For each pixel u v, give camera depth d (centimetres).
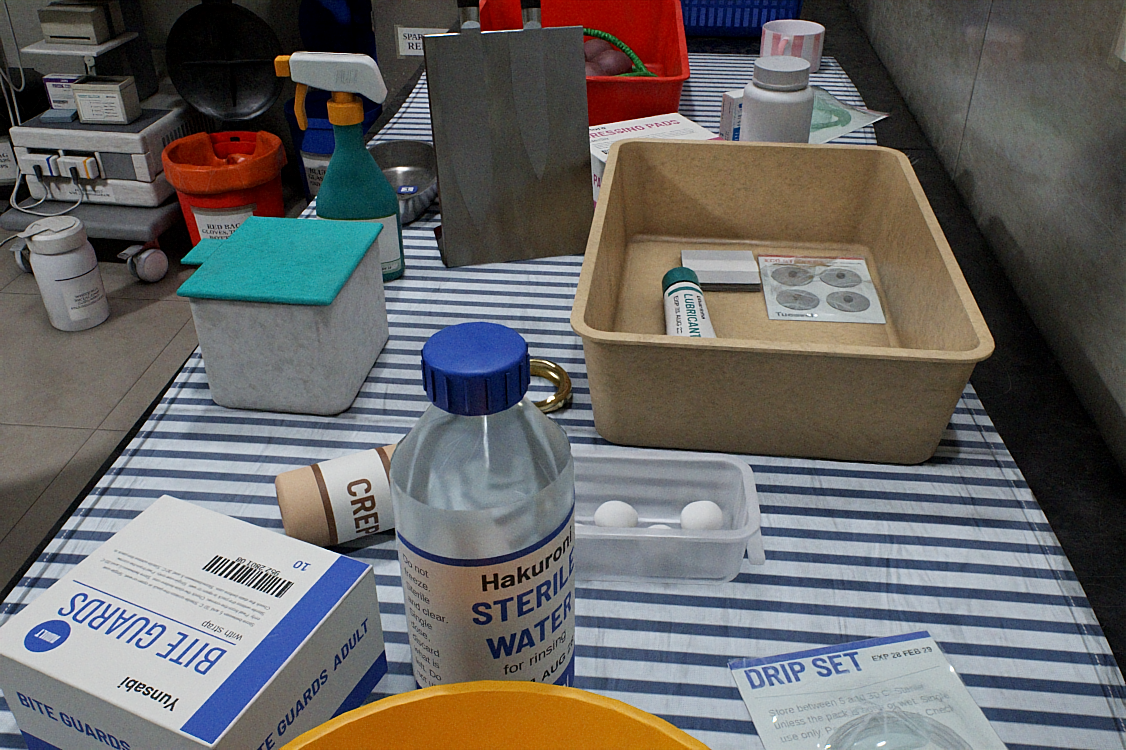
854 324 93.2
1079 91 87.8
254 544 56.4
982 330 71.2
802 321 93.8
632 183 106.6
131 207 283.7
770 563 67.0
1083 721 56.2
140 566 54.9
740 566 65.1
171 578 54.1
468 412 43.7
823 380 71.4
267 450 77.9
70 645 50.2
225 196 260.8
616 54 151.4
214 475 75.3
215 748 45.3
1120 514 71.2
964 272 103.1
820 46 161.8
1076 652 60.4
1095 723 56.1
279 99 332.0
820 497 72.8
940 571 66.3
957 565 66.7
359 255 81.7
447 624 48.1
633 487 73.8
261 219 87.7
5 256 299.7
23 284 284.3
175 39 272.4
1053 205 92.3
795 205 105.8
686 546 68.5
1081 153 86.7
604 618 62.9
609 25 163.2
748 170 104.7
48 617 51.8
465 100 100.0
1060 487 73.8
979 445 78.0
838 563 67.0
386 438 79.2
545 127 102.4
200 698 47.4
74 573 54.5
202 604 52.5
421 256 106.7
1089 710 56.9
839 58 170.8
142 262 278.4
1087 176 85.2
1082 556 67.6
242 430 80.2
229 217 264.3
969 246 108.3
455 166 101.5
